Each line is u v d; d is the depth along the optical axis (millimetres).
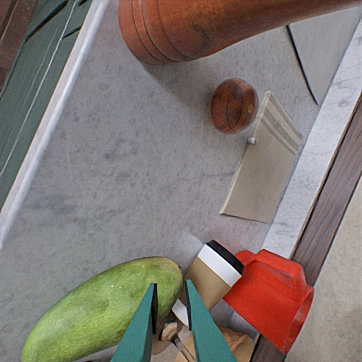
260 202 415
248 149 332
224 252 290
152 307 143
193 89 235
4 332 177
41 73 354
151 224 249
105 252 219
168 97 217
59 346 168
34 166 158
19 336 186
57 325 170
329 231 438
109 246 220
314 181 461
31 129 267
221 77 258
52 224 177
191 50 143
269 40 300
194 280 286
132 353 104
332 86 493
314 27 360
